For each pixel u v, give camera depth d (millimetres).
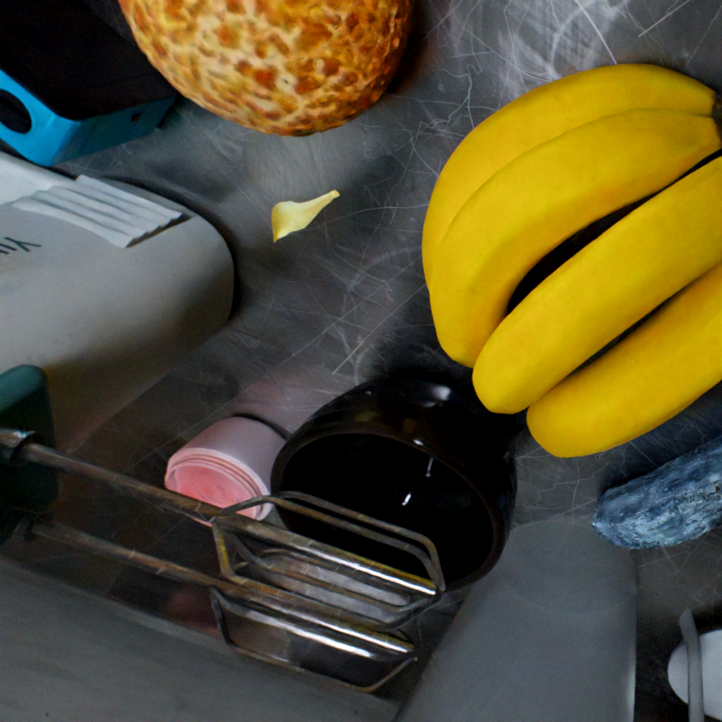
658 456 369
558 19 257
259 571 436
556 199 223
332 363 363
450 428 302
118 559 234
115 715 377
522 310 234
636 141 222
